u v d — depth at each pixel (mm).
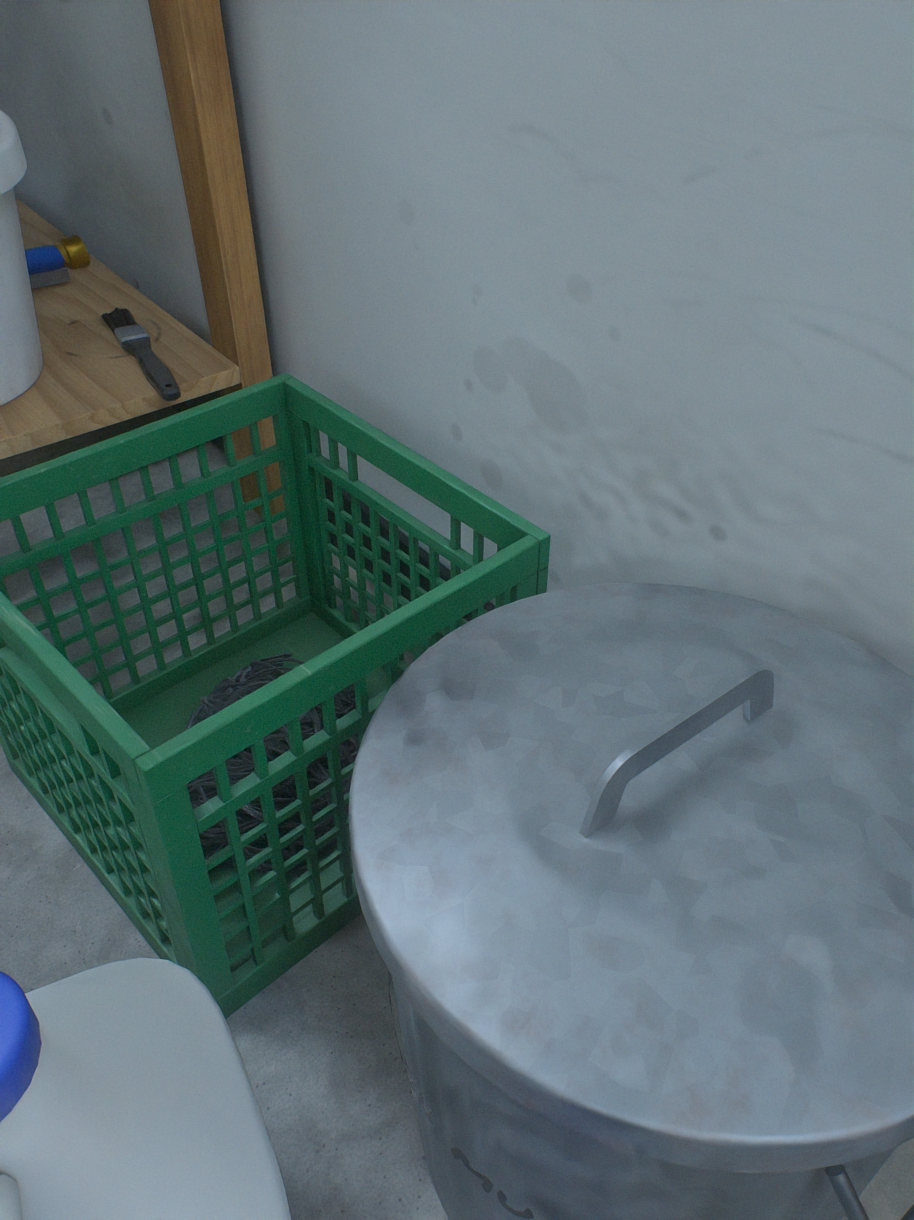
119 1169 413
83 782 752
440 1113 562
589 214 688
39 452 1343
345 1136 707
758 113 565
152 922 792
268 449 960
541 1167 493
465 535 977
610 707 538
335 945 811
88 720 625
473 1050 427
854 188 539
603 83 638
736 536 699
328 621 1079
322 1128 711
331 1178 688
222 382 1106
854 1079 411
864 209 539
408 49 766
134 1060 449
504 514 771
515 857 472
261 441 1178
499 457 880
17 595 1128
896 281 541
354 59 821
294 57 884
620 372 723
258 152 993
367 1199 679
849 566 635
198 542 1203
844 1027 422
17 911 835
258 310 1090
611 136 648
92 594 1130
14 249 988
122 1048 449
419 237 845
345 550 998
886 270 543
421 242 845
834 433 605
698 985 429
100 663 943
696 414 683
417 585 923
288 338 1100
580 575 857
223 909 704
